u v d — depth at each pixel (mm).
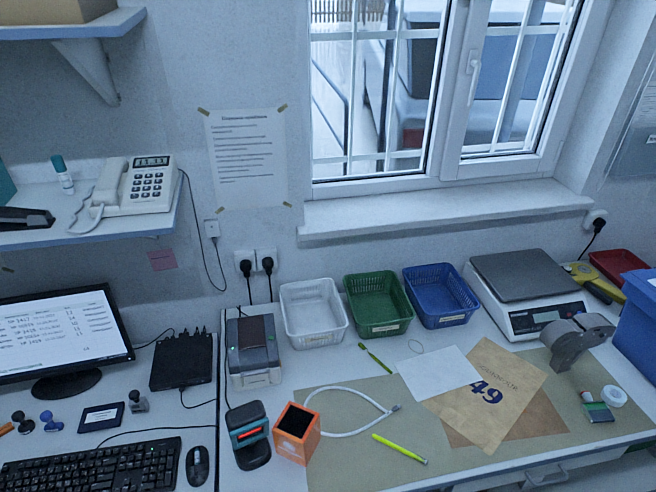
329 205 1410
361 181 1447
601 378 1174
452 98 1318
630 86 1253
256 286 1416
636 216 1592
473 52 1214
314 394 1127
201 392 1250
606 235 1624
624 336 1221
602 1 1213
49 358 1154
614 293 1421
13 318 1064
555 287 1335
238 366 1081
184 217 1207
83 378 1273
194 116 1047
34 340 1113
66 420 1175
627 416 1079
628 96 1272
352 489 932
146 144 1064
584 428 1052
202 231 1247
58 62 921
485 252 1544
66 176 989
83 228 891
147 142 1061
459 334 1309
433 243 1465
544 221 1512
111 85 947
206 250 1289
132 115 1016
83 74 820
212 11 923
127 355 1217
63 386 1249
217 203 1201
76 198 998
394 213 1368
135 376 1296
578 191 1476
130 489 1004
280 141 1130
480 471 966
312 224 1312
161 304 1378
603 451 1063
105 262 1242
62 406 1211
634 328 1180
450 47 1223
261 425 883
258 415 883
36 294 1053
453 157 1422
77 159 1051
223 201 1201
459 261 1544
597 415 1060
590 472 1558
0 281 1208
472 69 1243
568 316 1307
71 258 1211
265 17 951
